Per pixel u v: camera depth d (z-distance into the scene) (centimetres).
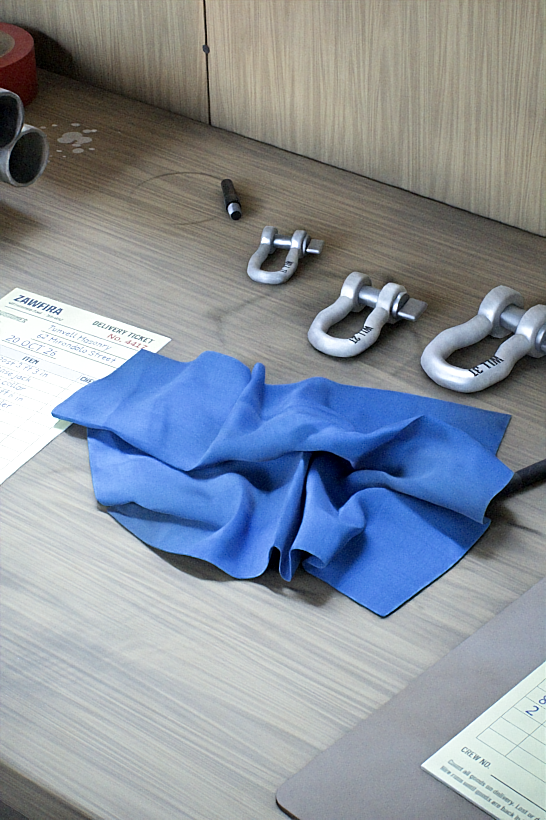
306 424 112.3
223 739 96.3
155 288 135.2
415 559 108.2
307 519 106.8
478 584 106.5
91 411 120.1
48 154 141.4
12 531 111.4
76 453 118.0
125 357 127.3
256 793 93.1
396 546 109.2
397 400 122.1
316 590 106.3
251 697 98.9
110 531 111.2
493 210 143.2
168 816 91.9
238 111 155.9
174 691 99.4
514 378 124.5
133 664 101.3
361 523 108.7
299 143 153.1
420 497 109.7
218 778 94.0
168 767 94.7
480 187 143.0
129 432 117.4
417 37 140.3
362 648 102.1
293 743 96.0
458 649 101.4
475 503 107.9
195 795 93.1
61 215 144.9
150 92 161.7
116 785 93.7
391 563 108.0
